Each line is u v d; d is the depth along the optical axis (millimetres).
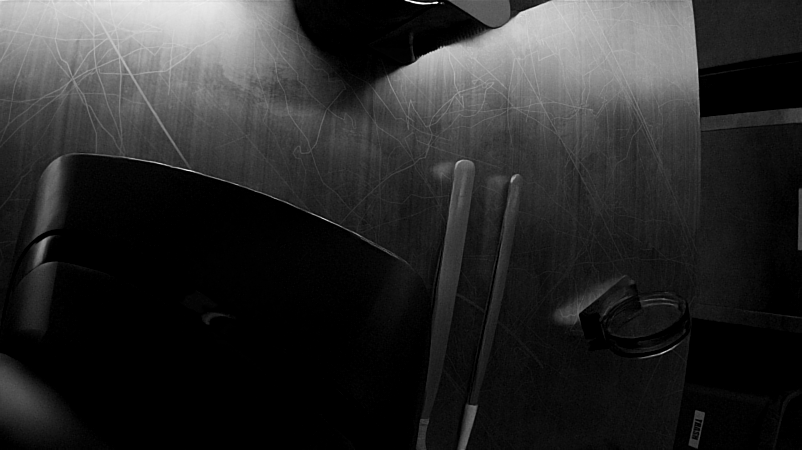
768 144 1184
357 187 223
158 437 54
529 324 269
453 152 244
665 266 324
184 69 187
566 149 277
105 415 54
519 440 271
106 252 78
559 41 274
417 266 237
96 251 78
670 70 324
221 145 196
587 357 292
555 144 273
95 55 170
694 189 338
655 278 319
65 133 167
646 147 311
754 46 1249
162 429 54
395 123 230
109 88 174
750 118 1229
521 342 267
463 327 250
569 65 277
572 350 285
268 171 205
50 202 90
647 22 312
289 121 208
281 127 206
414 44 224
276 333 76
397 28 195
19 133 158
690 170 336
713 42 1372
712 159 1343
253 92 200
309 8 194
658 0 319
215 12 191
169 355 64
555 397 281
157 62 182
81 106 169
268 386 67
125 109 177
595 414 298
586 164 285
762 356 1923
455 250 237
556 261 276
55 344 61
